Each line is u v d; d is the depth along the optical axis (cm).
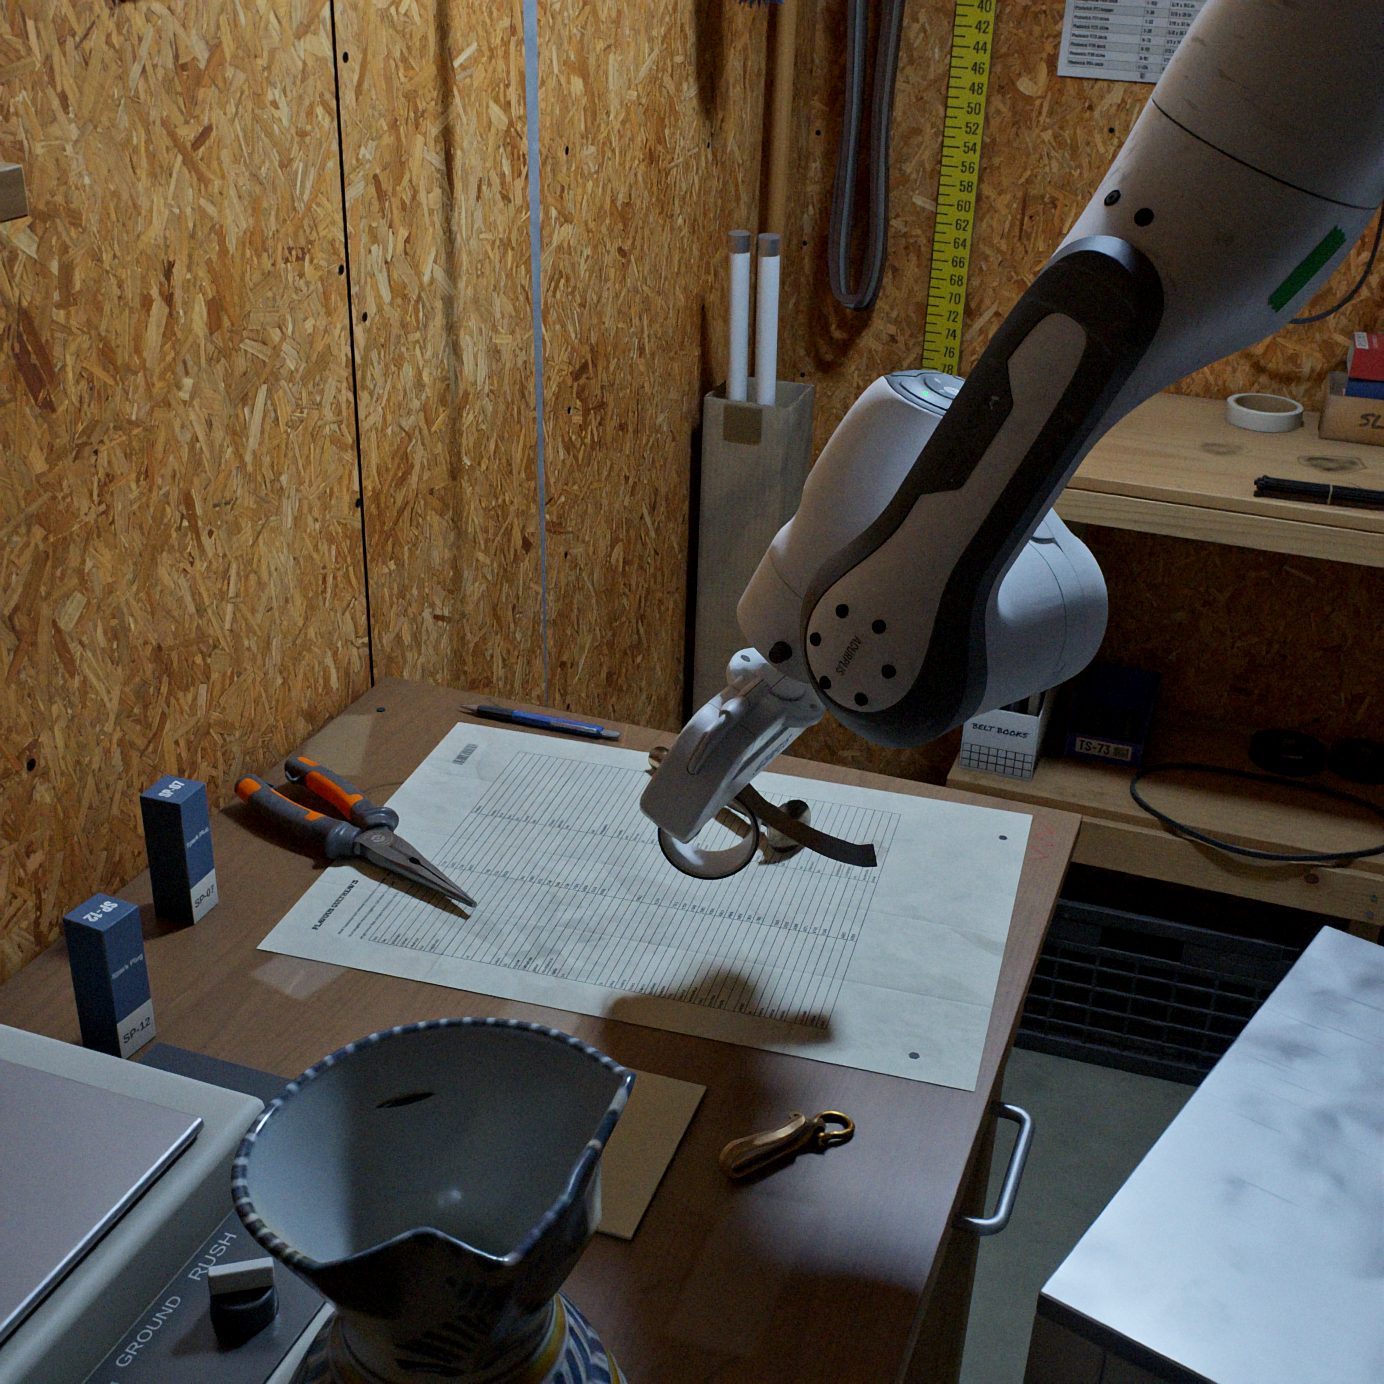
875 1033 106.0
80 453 105.5
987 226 233.2
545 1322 61.4
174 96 107.6
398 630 149.4
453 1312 55.9
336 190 127.0
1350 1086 102.9
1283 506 195.7
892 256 239.4
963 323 240.0
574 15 159.4
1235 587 242.7
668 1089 100.3
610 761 135.8
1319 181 70.5
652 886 119.9
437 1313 56.0
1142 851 226.8
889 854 124.8
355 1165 62.9
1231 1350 84.4
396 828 125.7
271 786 127.6
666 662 220.7
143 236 107.3
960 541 76.9
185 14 107.1
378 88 129.8
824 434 254.1
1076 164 225.9
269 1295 75.6
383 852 119.7
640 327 190.0
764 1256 89.2
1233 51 70.0
